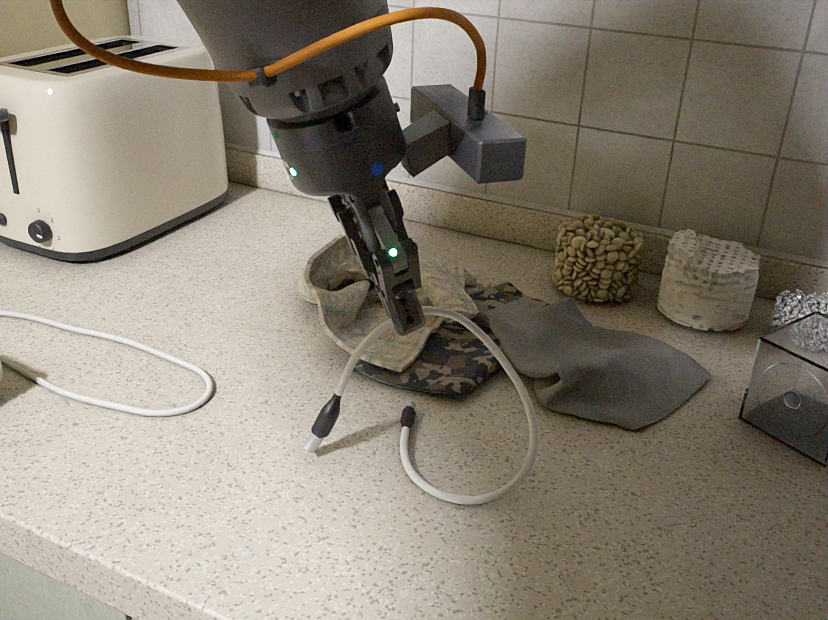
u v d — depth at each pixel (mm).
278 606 505
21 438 641
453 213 1016
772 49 797
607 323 830
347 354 763
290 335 790
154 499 585
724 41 813
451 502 590
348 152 490
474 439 657
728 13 802
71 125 843
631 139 891
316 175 500
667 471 629
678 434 671
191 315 818
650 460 640
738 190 863
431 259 879
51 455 624
